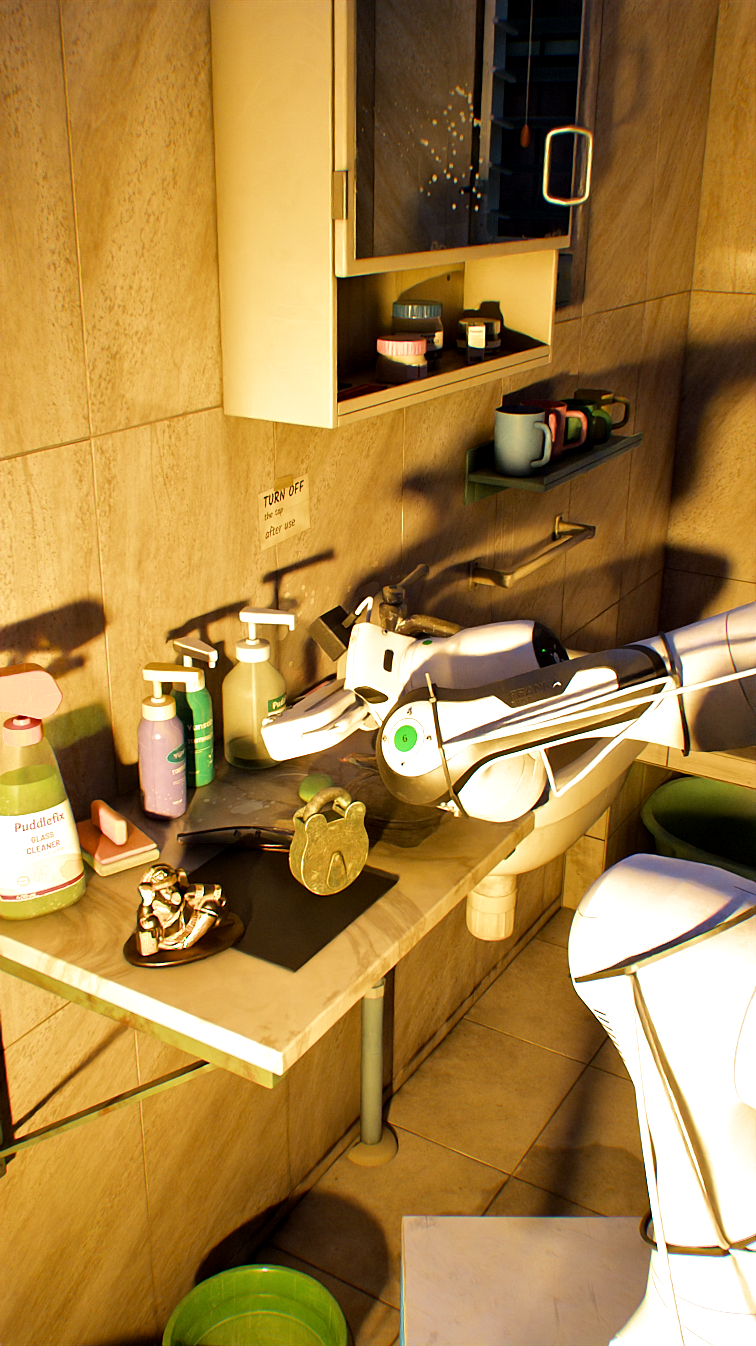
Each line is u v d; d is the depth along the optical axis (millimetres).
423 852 1289
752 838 2899
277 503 1541
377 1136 2056
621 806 2673
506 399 2023
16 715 1240
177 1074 1101
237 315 1364
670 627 2929
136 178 1231
